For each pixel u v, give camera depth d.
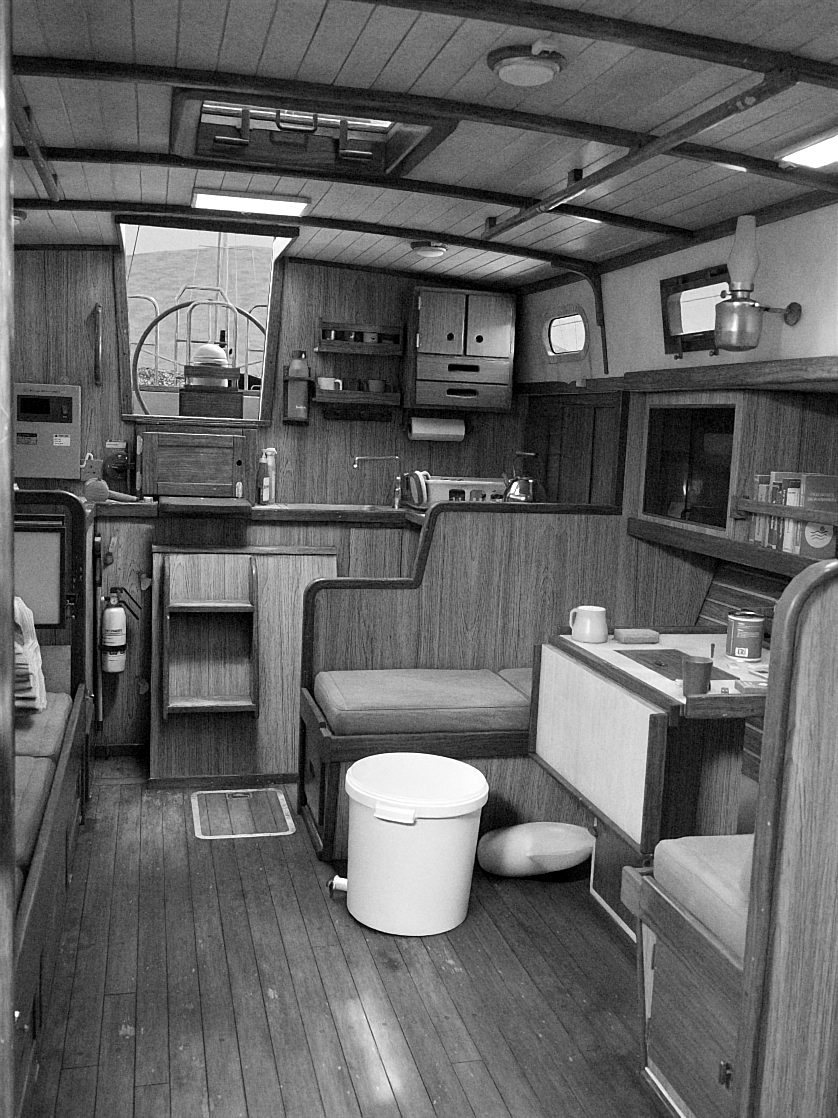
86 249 4.117
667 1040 2.034
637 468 3.657
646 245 3.313
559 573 3.637
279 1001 2.391
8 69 1.259
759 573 3.553
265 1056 2.184
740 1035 1.715
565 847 3.015
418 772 3.006
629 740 2.453
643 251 3.344
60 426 4.087
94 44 1.877
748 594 3.570
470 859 2.776
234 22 1.761
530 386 4.443
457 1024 2.331
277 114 2.557
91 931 2.674
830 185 2.357
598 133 2.213
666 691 2.423
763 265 2.745
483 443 4.611
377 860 2.702
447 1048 2.240
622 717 2.491
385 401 4.356
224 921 2.757
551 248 3.577
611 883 2.784
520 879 3.092
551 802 3.280
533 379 4.423
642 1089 2.129
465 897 2.793
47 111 2.294
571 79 1.953
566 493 4.219
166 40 1.854
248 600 3.918
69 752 2.630
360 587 3.469
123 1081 2.082
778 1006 1.707
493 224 3.215
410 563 4.227
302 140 2.653
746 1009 1.699
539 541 3.605
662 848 2.134
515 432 4.639
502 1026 2.331
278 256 4.147
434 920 2.721
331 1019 2.329
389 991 2.453
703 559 3.764
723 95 1.961
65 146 2.598
